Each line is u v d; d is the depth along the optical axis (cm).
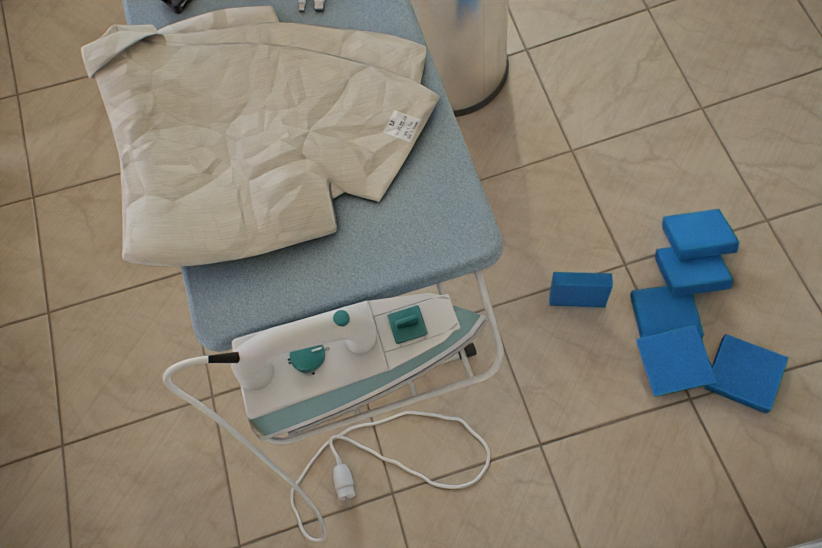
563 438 169.2
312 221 93.1
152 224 91.6
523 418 171.5
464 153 97.3
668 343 167.9
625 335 176.8
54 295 194.7
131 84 101.0
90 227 201.6
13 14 231.8
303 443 173.9
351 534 165.3
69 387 184.6
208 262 90.6
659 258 179.9
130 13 111.0
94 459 177.2
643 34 209.2
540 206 192.0
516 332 179.5
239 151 98.0
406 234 93.4
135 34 104.5
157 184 94.9
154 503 172.0
